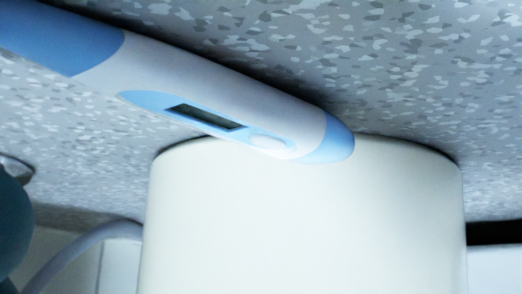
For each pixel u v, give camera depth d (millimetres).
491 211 304
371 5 116
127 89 126
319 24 124
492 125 181
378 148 186
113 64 121
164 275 185
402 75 147
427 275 183
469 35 127
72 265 396
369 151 185
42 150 215
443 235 192
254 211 177
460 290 195
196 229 182
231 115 139
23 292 287
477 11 118
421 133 189
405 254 180
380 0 114
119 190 274
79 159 225
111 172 243
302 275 170
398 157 189
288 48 134
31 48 114
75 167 237
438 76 147
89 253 408
